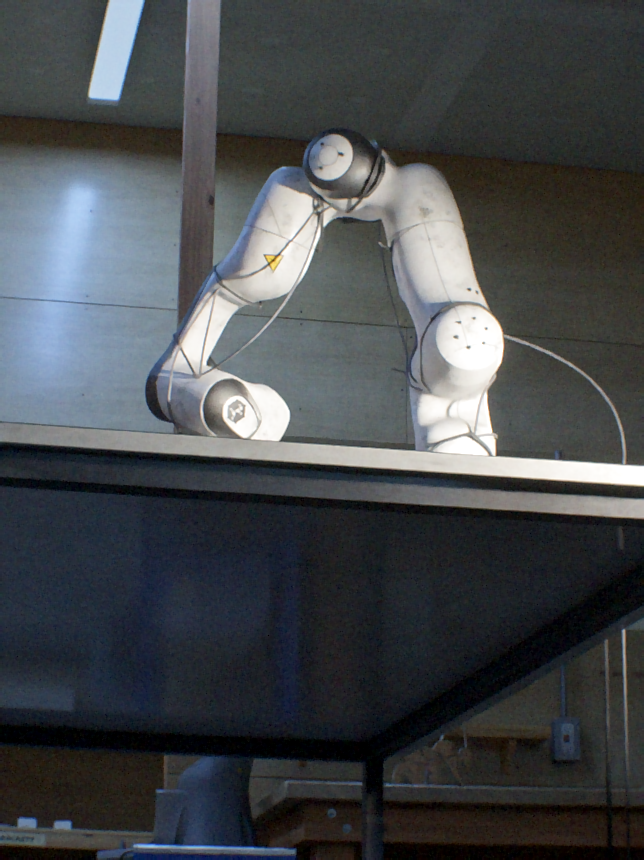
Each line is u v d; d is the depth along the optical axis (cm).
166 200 816.0
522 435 817.2
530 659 301.6
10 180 805.6
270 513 238.8
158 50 761.6
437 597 278.8
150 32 748.3
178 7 730.7
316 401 804.4
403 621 293.2
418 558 258.5
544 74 778.1
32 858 730.8
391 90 792.1
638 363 836.2
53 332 791.4
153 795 748.5
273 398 320.1
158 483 216.8
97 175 813.3
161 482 216.9
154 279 805.6
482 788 495.5
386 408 809.3
